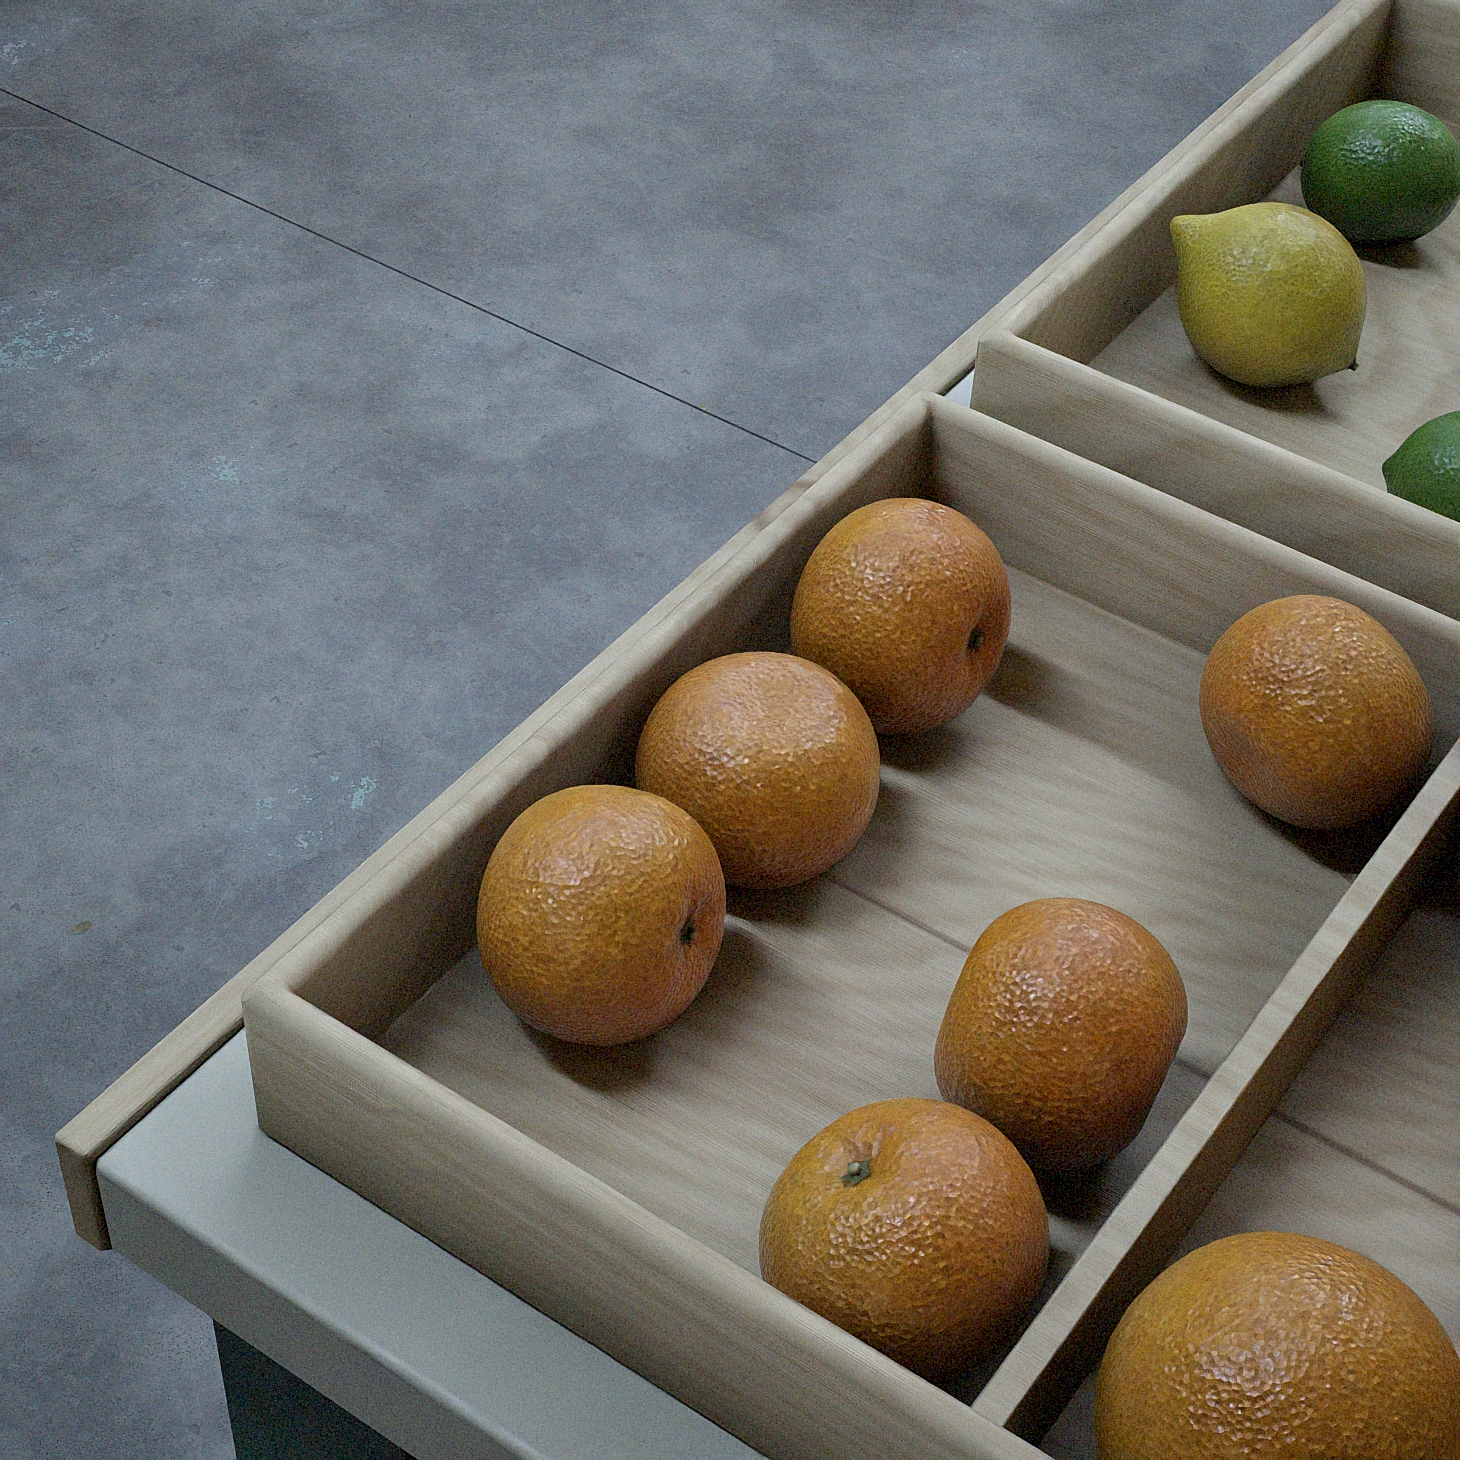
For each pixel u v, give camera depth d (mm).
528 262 2435
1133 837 685
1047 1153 577
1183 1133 566
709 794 634
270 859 1873
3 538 2117
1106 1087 567
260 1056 588
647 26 2765
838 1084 621
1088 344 830
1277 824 690
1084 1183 603
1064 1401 555
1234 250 800
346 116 2609
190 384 2277
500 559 2124
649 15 2782
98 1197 616
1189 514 714
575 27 2757
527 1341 573
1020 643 739
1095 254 806
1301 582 701
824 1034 632
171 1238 600
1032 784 698
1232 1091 575
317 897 1848
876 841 680
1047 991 567
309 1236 591
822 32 2771
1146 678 730
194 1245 594
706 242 2472
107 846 1875
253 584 2089
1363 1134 617
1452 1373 500
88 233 2440
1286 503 739
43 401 2251
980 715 716
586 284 2413
